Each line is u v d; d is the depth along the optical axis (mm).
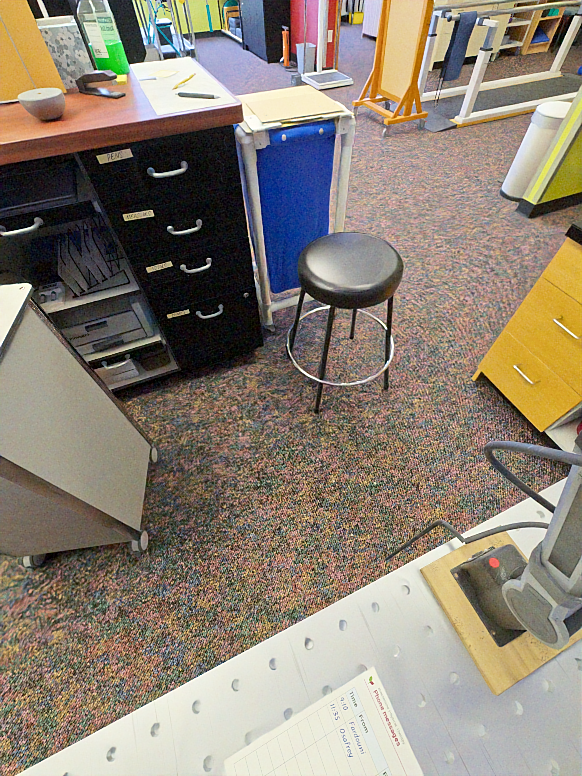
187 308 1327
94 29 996
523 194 2588
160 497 1346
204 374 1711
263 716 395
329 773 367
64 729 960
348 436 1480
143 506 1327
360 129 3666
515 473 1359
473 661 418
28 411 724
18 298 737
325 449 1447
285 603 1122
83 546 1145
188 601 1134
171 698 407
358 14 7360
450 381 1639
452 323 1872
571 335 1114
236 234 1172
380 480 1359
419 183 2875
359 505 1303
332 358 1748
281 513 1295
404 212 2598
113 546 1243
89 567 1204
